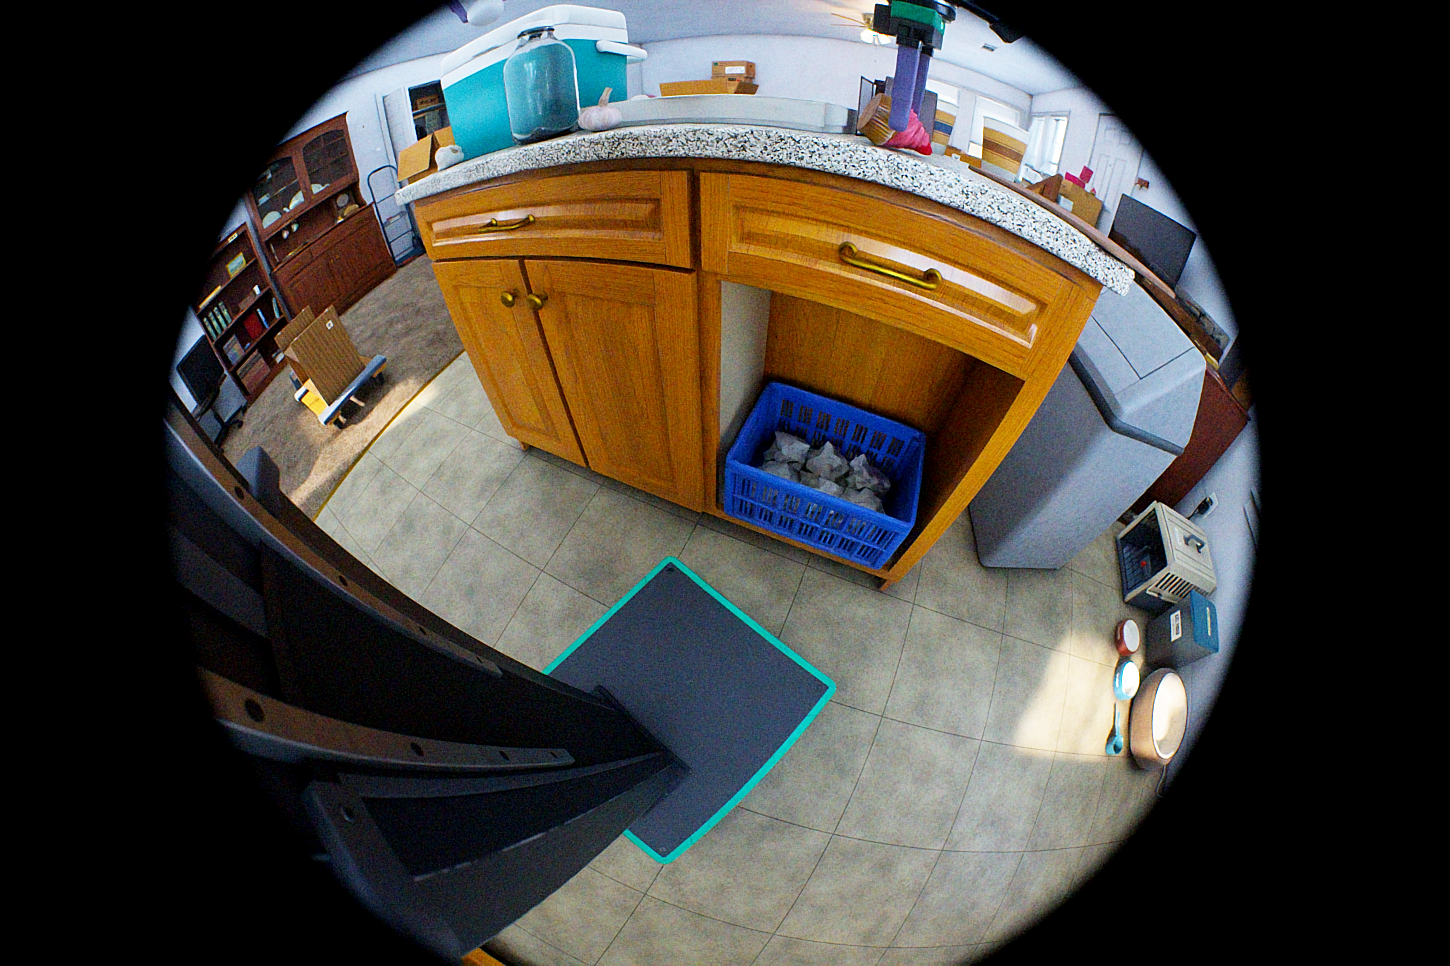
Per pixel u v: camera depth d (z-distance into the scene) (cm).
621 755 31.7
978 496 102.1
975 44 139.8
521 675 27.4
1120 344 46.2
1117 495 61.4
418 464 121.3
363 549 100.2
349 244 200.7
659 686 61.2
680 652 64.8
